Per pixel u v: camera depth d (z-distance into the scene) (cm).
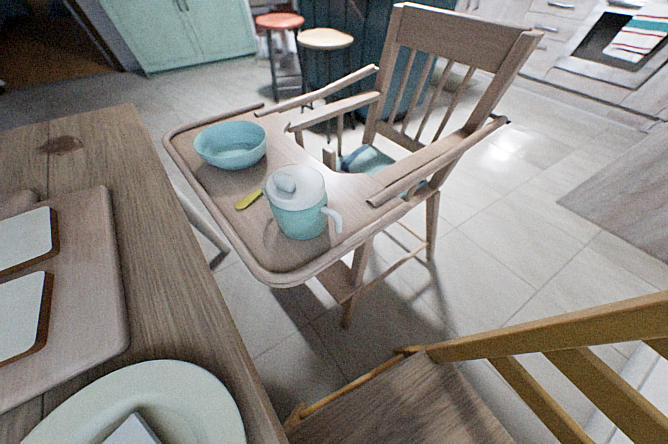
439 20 44.8
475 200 135.1
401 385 45.3
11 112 196.1
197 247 33.4
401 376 46.2
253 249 30.3
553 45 189.1
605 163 156.4
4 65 260.7
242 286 102.5
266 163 41.2
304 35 128.6
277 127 48.6
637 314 18.3
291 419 54.6
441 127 55.3
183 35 224.3
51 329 24.0
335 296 69.3
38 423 20.6
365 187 37.5
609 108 186.6
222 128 42.2
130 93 218.8
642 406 21.2
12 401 20.4
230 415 19.8
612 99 178.9
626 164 103.4
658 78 157.8
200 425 19.8
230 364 23.4
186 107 202.4
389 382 45.6
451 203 133.5
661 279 105.1
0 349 21.9
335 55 165.3
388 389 44.9
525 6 190.4
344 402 43.7
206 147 40.9
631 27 150.1
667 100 159.4
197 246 33.7
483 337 33.8
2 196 37.7
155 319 26.1
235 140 44.1
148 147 46.1
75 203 34.8
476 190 140.2
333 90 58.0
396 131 65.8
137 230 33.6
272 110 52.0
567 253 113.4
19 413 21.0
